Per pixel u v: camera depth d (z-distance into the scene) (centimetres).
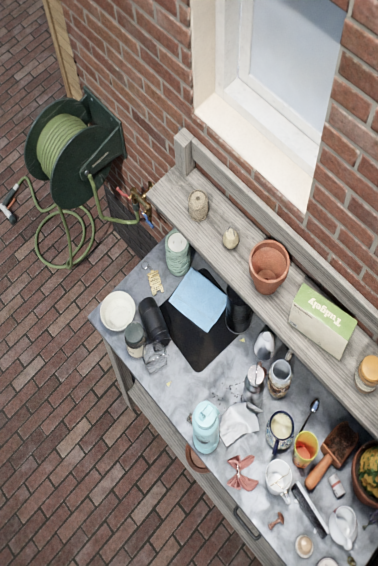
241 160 176.9
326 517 183.4
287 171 174.2
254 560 258.5
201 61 173.0
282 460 181.9
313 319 164.2
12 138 368.1
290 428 193.8
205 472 251.5
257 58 174.3
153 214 267.1
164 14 164.3
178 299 217.0
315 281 182.0
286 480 185.7
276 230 178.2
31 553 262.9
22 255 330.6
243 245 188.4
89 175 235.6
